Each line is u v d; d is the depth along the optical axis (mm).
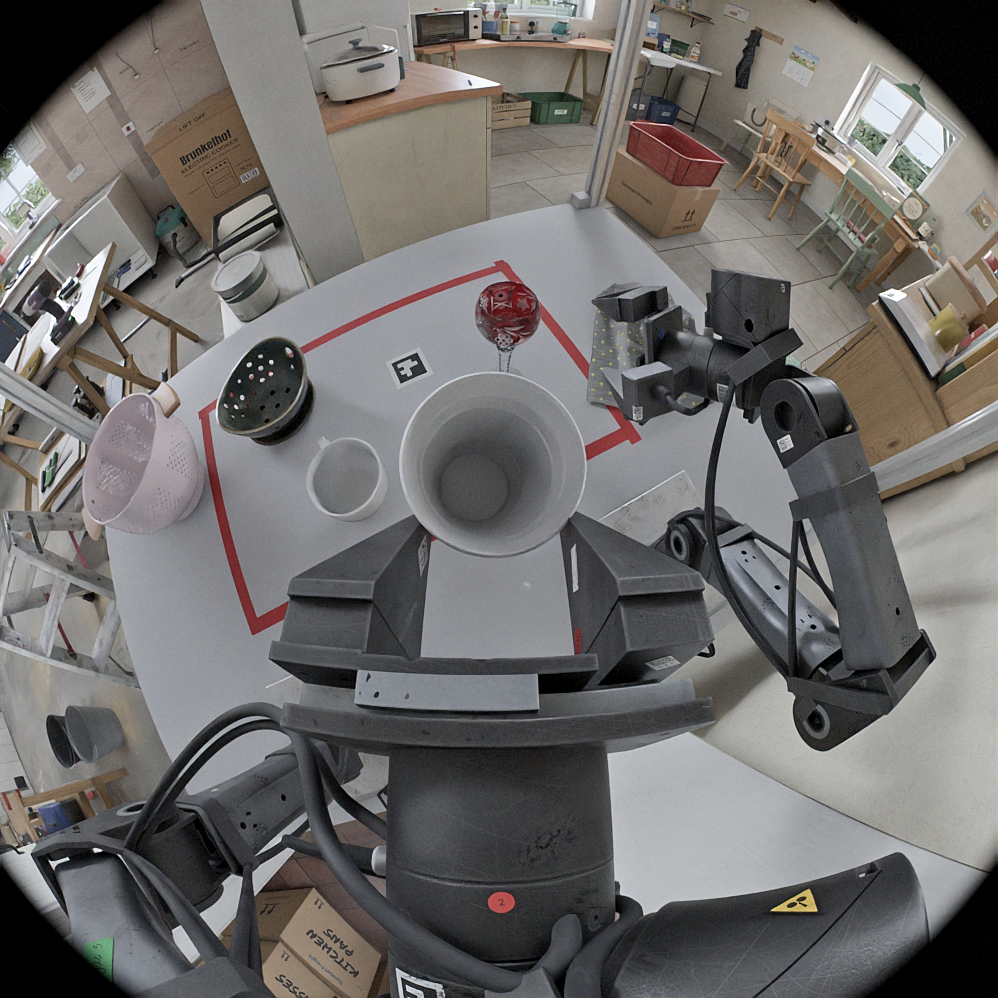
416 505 158
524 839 60
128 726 1021
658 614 91
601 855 63
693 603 92
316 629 88
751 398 273
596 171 651
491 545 170
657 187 1427
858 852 83
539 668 80
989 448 345
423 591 160
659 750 359
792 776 301
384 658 81
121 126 629
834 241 1971
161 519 452
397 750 83
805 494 228
